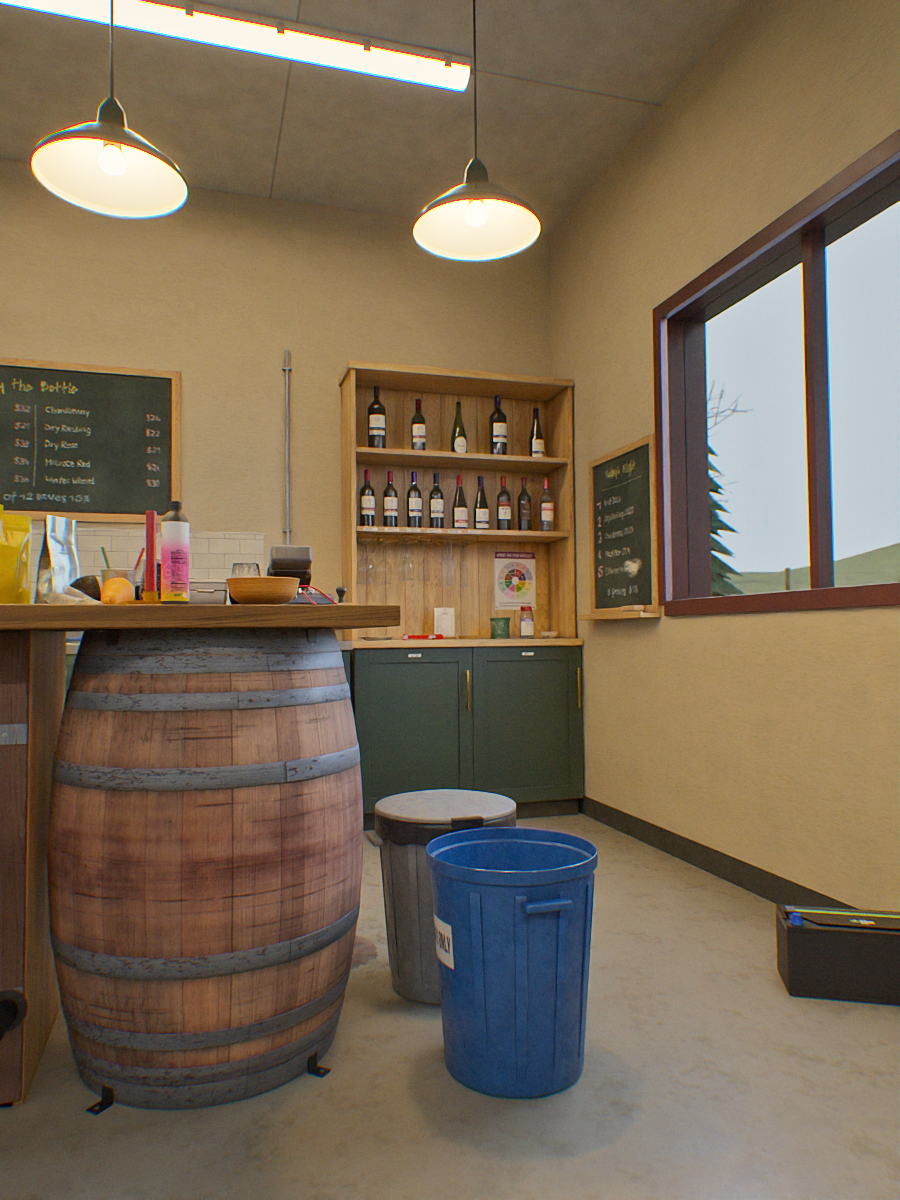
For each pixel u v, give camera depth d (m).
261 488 4.174
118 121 1.911
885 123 2.391
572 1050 1.696
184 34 2.986
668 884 3.052
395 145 3.812
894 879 2.348
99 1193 1.391
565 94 3.468
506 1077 1.651
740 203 3.026
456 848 1.948
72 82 3.374
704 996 2.112
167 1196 1.380
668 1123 1.569
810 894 2.669
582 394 4.268
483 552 4.475
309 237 4.299
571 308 4.400
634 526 3.722
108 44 3.161
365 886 3.059
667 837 3.481
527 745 4.142
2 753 1.651
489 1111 1.612
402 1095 1.670
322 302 4.304
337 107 3.538
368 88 3.418
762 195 2.908
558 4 2.979
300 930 1.684
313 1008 1.736
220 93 3.444
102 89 3.417
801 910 2.232
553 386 4.335
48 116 3.590
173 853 1.583
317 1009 1.749
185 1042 1.601
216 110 3.553
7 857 1.645
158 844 1.584
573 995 1.692
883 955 2.071
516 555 4.528
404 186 4.157
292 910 1.669
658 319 3.539
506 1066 1.650
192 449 4.088
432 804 2.140
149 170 2.014
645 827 3.653
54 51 3.198
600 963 2.326
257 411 4.185
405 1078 1.734
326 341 4.301
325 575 4.246
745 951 2.407
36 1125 1.586
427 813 2.080
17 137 3.739
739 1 2.978
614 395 3.937
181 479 4.067
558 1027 1.664
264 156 3.891
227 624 1.611
